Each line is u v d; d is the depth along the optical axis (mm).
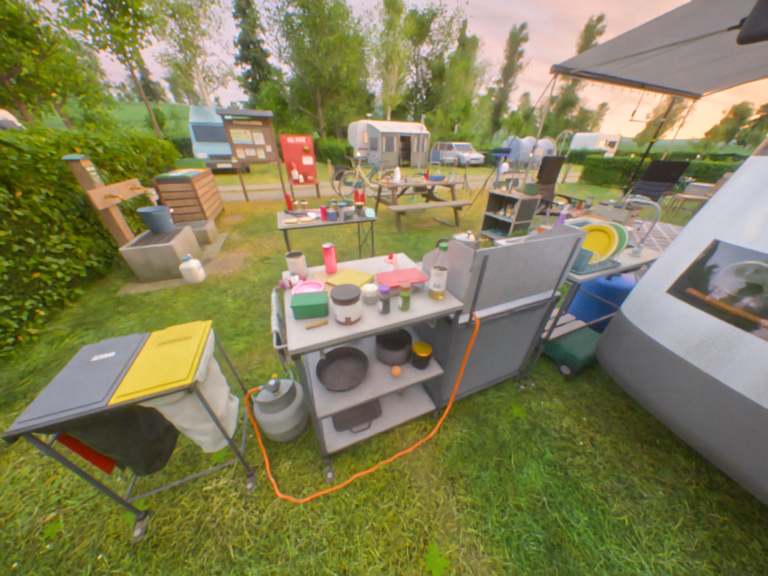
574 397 1446
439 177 4264
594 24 41091
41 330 1805
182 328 950
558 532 923
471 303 921
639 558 868
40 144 2048
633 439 1237
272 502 994
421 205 3953
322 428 1164
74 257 2185
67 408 659
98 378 744
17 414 1291
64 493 1012
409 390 1336
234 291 2414
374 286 869
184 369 779
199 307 2148
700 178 6895
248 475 1061
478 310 963
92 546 874
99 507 971
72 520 940
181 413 819
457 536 917
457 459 1151
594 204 6363
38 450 1151
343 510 984
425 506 999
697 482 1080
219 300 2259
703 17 2087
